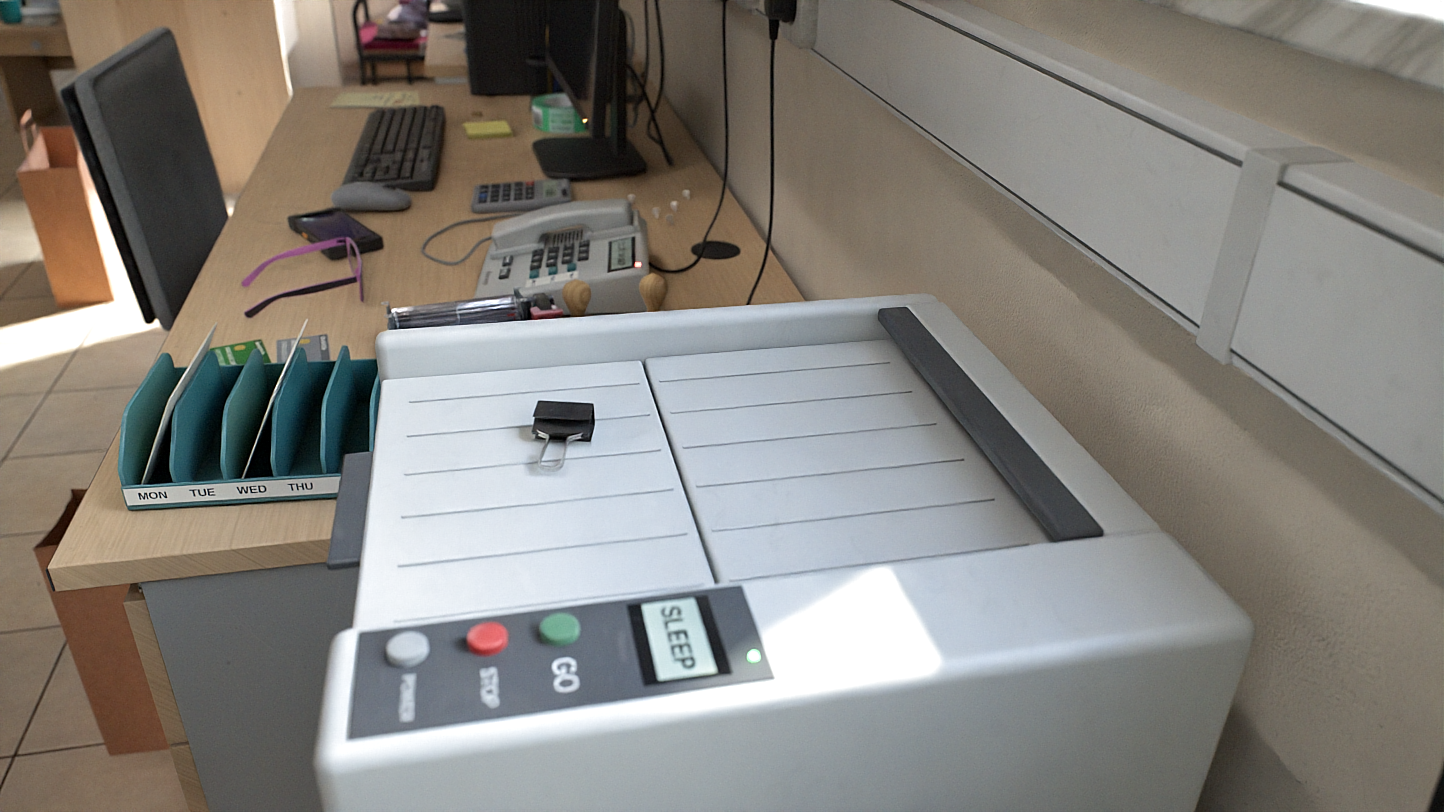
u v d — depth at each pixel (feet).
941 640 1.408
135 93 5.745
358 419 3.387
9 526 6.927
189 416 3.061
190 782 3.203
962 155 2.618
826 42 3.551
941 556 1.726
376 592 1.613
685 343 2.320
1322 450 1.719
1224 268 1.708
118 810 5.040
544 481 1.884
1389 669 1.623
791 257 4.668
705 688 1.318
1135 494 2.245
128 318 9.651
